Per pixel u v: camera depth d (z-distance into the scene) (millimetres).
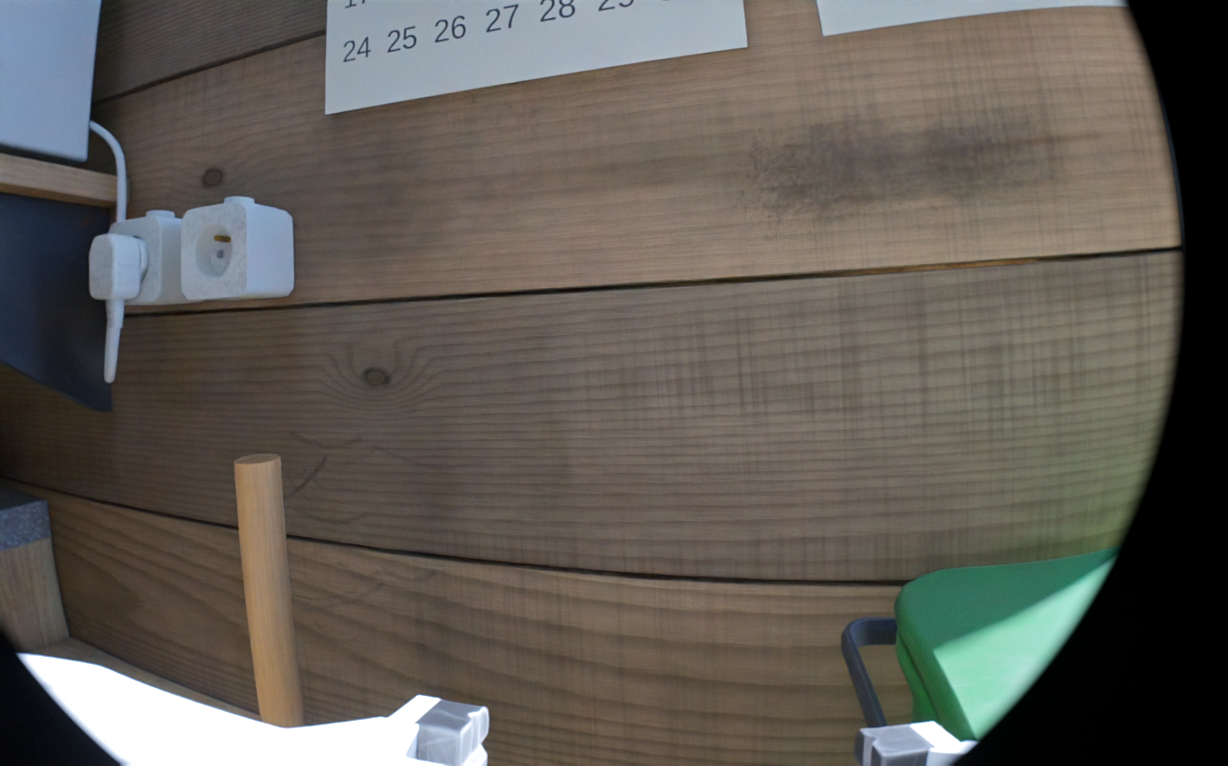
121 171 458
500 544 361
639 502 335
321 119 422
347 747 65
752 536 314
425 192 391
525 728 349
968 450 282
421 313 387
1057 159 274
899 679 283
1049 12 276
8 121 393
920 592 208
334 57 416
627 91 351
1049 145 276
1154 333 251
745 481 318
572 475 349
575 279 355
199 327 450
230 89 454
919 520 287
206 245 402
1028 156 279
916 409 292
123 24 505
